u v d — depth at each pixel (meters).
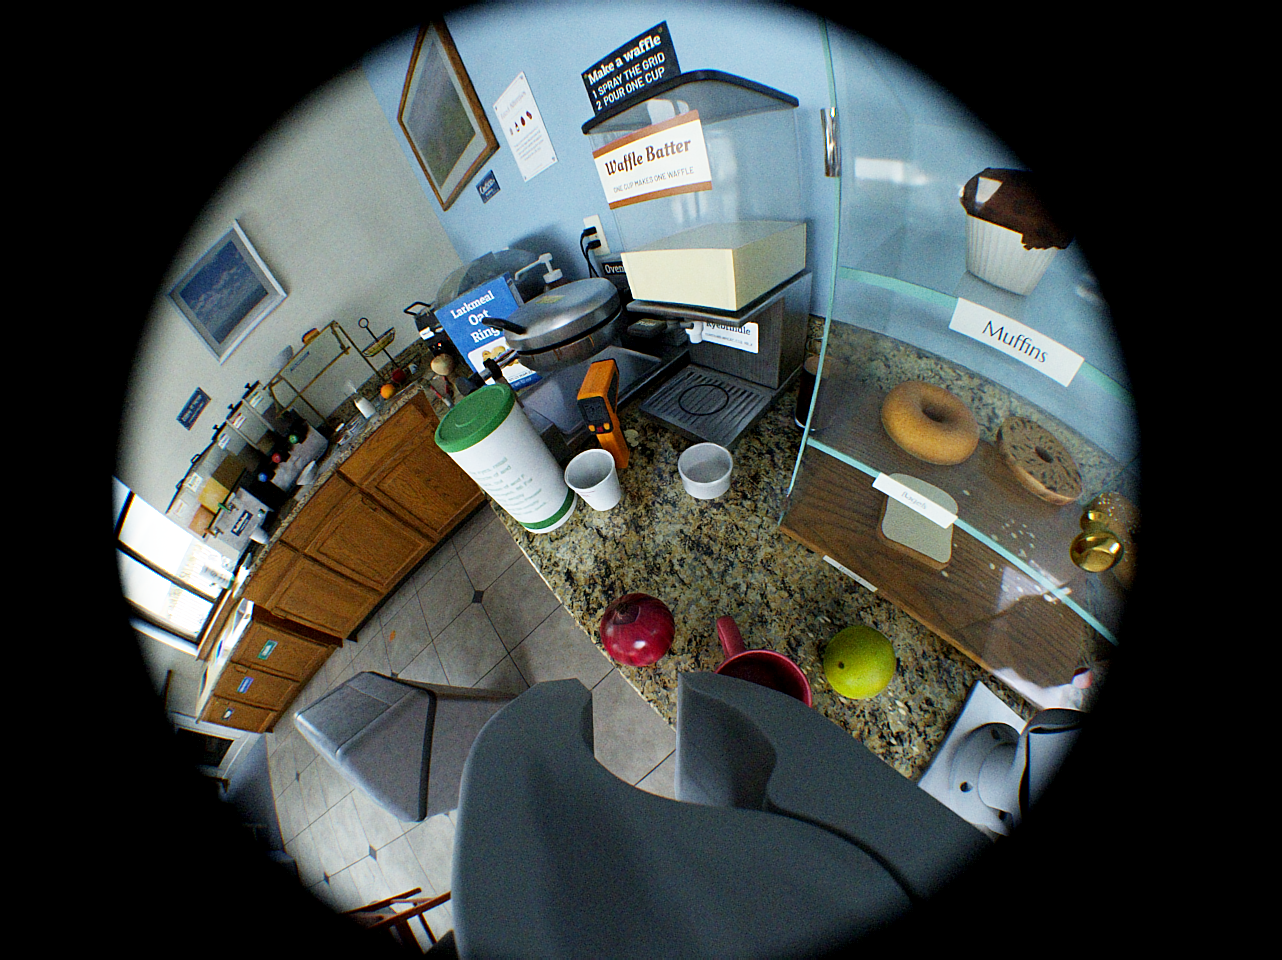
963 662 0.179
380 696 0.532
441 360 1.016
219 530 0.749
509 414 0.305
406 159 0.820
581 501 0.456
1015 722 0.108
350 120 0.470
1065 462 0.103
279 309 0.817
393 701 0.520
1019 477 0.127
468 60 0.268
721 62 0.169
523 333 0.415
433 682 1.212
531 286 0.759
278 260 0.681
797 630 0.270
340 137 0.504
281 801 0.697
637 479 0.452
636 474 0.458
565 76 0.279
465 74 0.308
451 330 0.588
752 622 0.290
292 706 1.227
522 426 0.328
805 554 0.315
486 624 1.353
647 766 0.836
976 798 0.082
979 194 0.050
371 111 0.503
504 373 0.706
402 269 1.201
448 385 0.980
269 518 0.973
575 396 0.572
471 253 1.234
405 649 1.365
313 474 0.991
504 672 1.182
